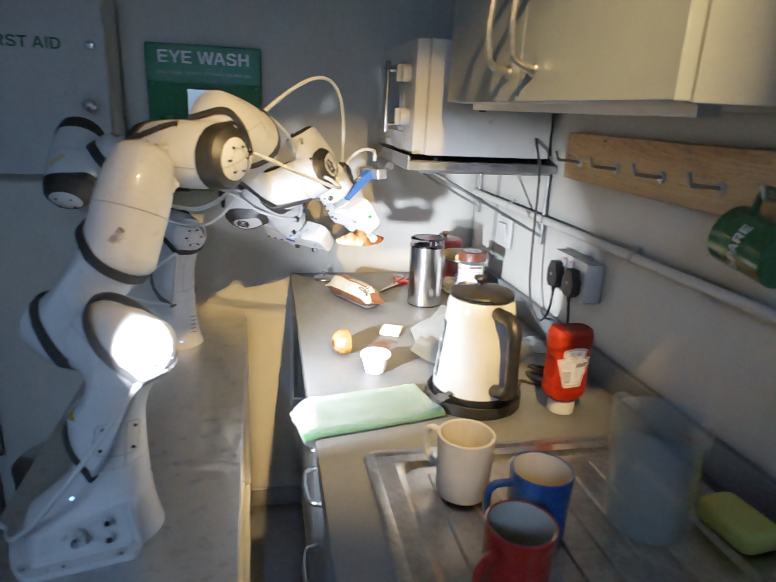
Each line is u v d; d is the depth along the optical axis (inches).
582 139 49.57
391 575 27.26
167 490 41.74
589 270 47.83
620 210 45.94
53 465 43.92
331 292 68.38
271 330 78.14
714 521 30.80
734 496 32.02
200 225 55.44
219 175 35.80
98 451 34.02
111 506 34.87
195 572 34.61
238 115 39.40
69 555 34.62
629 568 28.61
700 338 37.65
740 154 33.09
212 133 35.43
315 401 41.90
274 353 79.21
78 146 50.89
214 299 75.36
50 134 60.63
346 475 34.51
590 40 27.93
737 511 30.80
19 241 68.74
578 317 52.43
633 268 44.43
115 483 35.04
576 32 29.17
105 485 34.79
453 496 32.25
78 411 33.44
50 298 33.18
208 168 35.42
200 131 35.77
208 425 50.35
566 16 30.11
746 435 34.13
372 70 70.63
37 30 57.65
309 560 69.67
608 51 26.49
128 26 64.27
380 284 72.42
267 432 82.62
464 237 79.48
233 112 38.68
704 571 28.65
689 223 38.46
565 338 40.68
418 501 32.77
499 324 40.48
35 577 33.29
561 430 40.62
